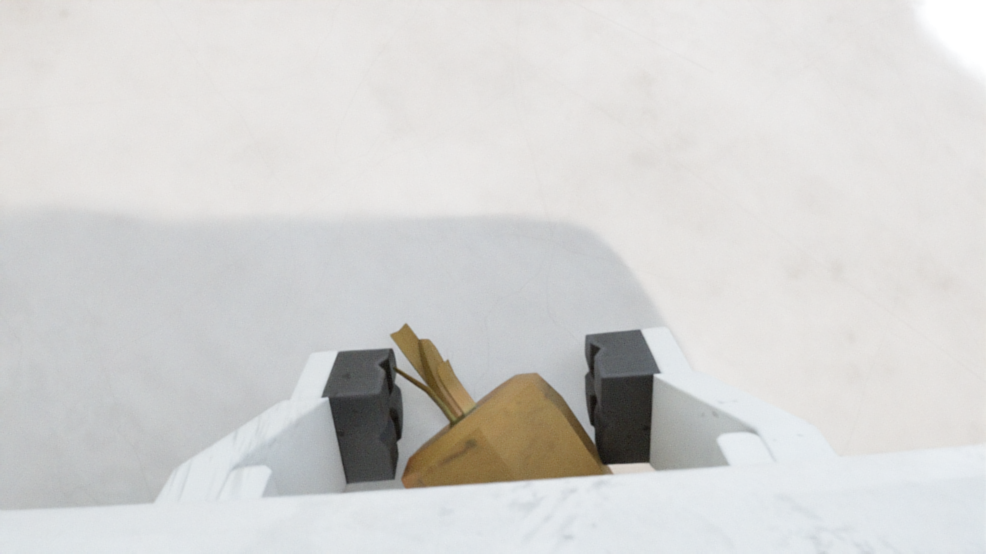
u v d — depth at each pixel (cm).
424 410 12.9
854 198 14.9
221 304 13.1
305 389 10.2
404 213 13.9
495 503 6.5
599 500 6.4
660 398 9.9
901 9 16.5
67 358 12.6
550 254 14.0
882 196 15.0
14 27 14.4
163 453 12.3
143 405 12.5
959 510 5.8
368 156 14.2
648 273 14.0
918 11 16.6
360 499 6.7
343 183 14.0
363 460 10.6
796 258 14.4
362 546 6.0
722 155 14.9
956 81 16.1
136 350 12.7
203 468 8.4
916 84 15.9
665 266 14.1
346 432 10.3
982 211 15.1
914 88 15.9
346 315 13.3
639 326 13.7
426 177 14.2
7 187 13.4
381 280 13.5
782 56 15.8
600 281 13.9
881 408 13.6
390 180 14.1
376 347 13.1
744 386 13.5
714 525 6.0
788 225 14.6
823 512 6.0
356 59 14.8
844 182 15.0
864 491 6.2
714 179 14.7
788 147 15.1
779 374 13.6
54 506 11.9
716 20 15.9
